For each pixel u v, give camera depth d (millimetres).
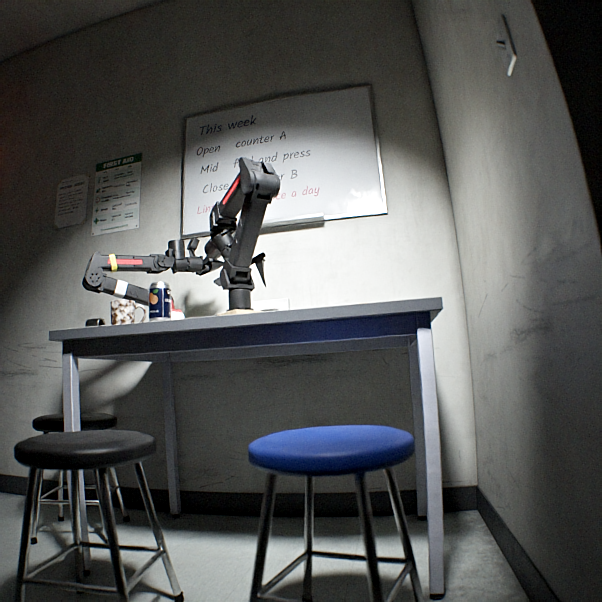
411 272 1785
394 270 1799
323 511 1719
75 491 1031
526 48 685
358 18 1996
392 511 1667
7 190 2301
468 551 1225
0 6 2070
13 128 2371
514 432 1075
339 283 1837
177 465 1815
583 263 610
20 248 2214
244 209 1145
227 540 1491
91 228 2125
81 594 1027
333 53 1993
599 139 564
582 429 643
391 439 783
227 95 2073
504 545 1147
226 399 1866
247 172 1101
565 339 709
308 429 975
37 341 2107
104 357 1418
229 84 2080
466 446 1650
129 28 2290
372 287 1808
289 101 1986
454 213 1746
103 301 2052
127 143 2154
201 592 1080
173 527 1635
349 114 1918
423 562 1193
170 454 1796
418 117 1866
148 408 1932
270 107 2001
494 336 1256
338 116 1927
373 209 1838
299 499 1745
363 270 1825
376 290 1803
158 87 2169
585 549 608
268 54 2063
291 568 905
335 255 1856
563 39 594
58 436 941
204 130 2055
